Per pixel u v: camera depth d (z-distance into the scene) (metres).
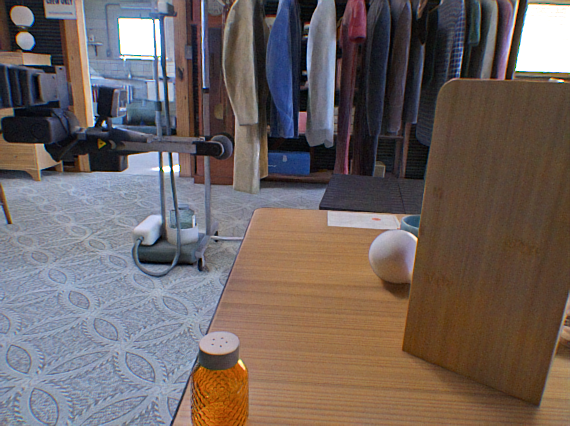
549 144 0.361
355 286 0.641
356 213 0.988
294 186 4.369
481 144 0.392
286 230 0.865
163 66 2.276
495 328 0.422
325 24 1.959
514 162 0.379
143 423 1.353
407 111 2.118
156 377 1.559
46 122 0.634
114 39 7.273
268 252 0.753
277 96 2.017
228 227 3.123
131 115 7.645
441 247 0.436
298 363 0.463
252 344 0.493
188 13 4.104
